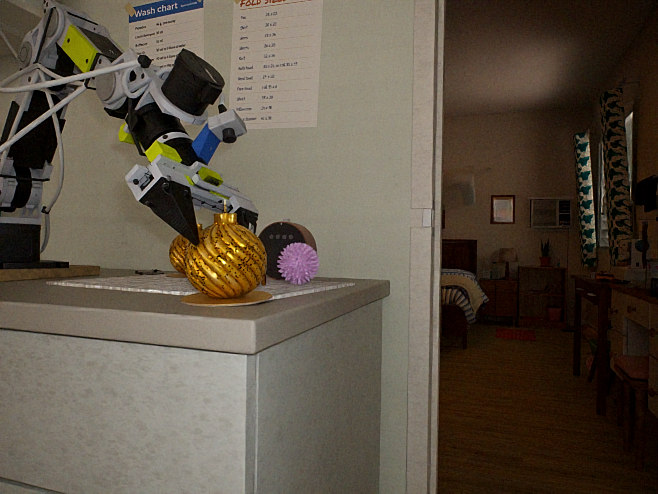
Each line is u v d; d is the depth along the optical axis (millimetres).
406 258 919
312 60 986
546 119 6032
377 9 941
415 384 913
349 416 720
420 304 910
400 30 925
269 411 464
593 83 5056
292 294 601
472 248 6291
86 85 647
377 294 824
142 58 566
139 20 1137
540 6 3467
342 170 964
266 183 1022
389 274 931
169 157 527
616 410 2817
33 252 849
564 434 2439
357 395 759
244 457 424
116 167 1160
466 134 6362
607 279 2878
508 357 4136
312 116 986
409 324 917
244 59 1040
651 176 3135
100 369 480
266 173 1022
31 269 783
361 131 951
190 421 443
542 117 6048
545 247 5977
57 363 499
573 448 2270
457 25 3786
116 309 461
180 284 698
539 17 3632
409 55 919
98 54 635
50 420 503
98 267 918
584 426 2554
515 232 6151
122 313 455
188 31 1090
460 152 6387
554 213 5898
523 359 4071
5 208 848
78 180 1201
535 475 1993
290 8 1004
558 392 3152
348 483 721
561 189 5972
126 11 1151
